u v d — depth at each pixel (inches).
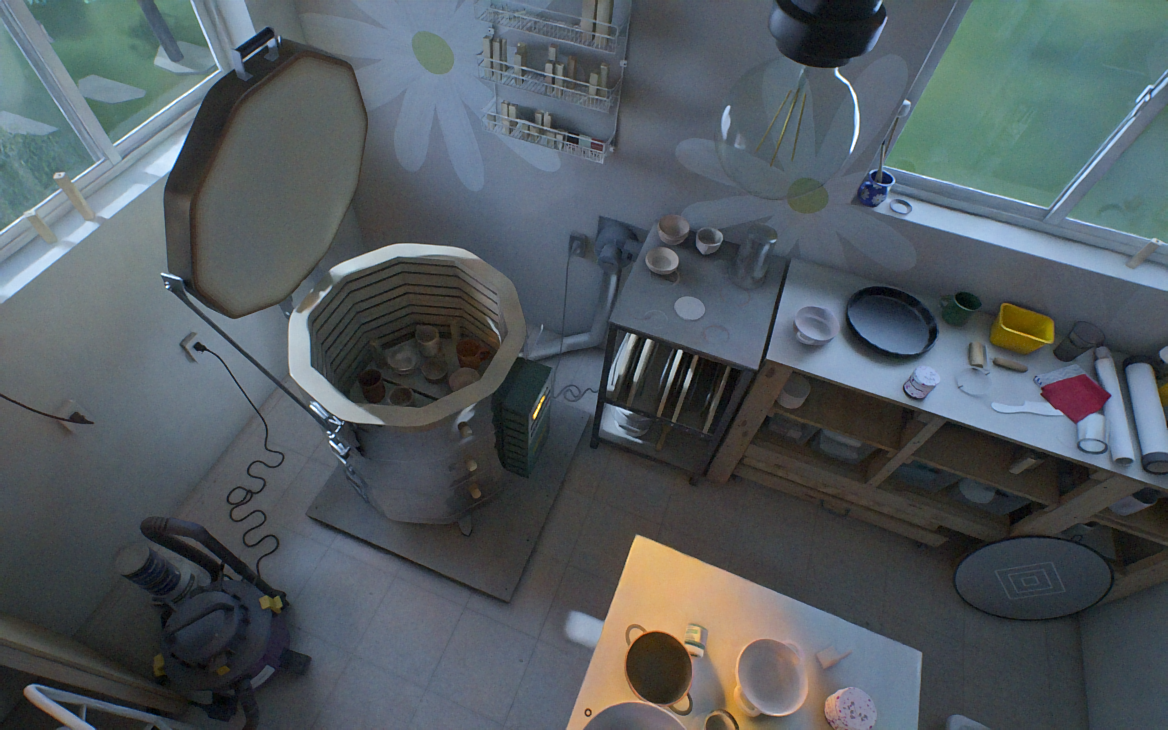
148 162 80.38
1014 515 107.04
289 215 66.92
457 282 87.22
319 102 62.45
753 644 51.73
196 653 71.92
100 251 74.42
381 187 112.71
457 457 77.75
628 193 93.00
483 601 94.91
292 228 68.75
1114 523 79.31
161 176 78.90
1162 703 78.85
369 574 96.53
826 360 79.46
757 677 51.59
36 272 68.62
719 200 87.94
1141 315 77.52
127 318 80.95
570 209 99.69
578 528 102.32
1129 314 78.00
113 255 76.18
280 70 54.55
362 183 113.84
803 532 103.59
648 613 54.44
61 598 85.68
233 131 52.47
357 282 83.10
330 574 96.28
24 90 66.39
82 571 87.55
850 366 79.06
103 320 77.80
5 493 73.18
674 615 54.43
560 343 120.86
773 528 103.78
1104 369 78.54
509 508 101.97
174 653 72.29
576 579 97.45
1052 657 93.72
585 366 121.62
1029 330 82.30
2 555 75.39
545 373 78.50
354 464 79.96
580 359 122.56
